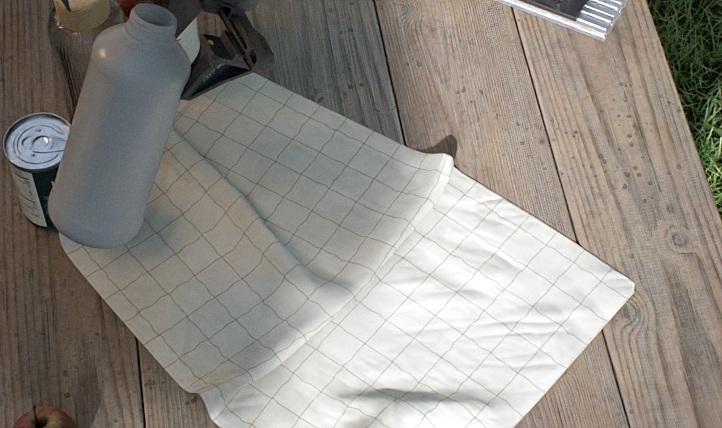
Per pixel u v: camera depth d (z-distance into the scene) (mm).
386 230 1679
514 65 1810
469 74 1805
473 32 1838
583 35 1832
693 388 1585
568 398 1581
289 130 1765
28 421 1516
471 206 1705
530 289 1648
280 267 1649
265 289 1654
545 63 1811
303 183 1726
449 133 1761
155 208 1713
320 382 1595
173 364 1610
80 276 1671
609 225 1691
